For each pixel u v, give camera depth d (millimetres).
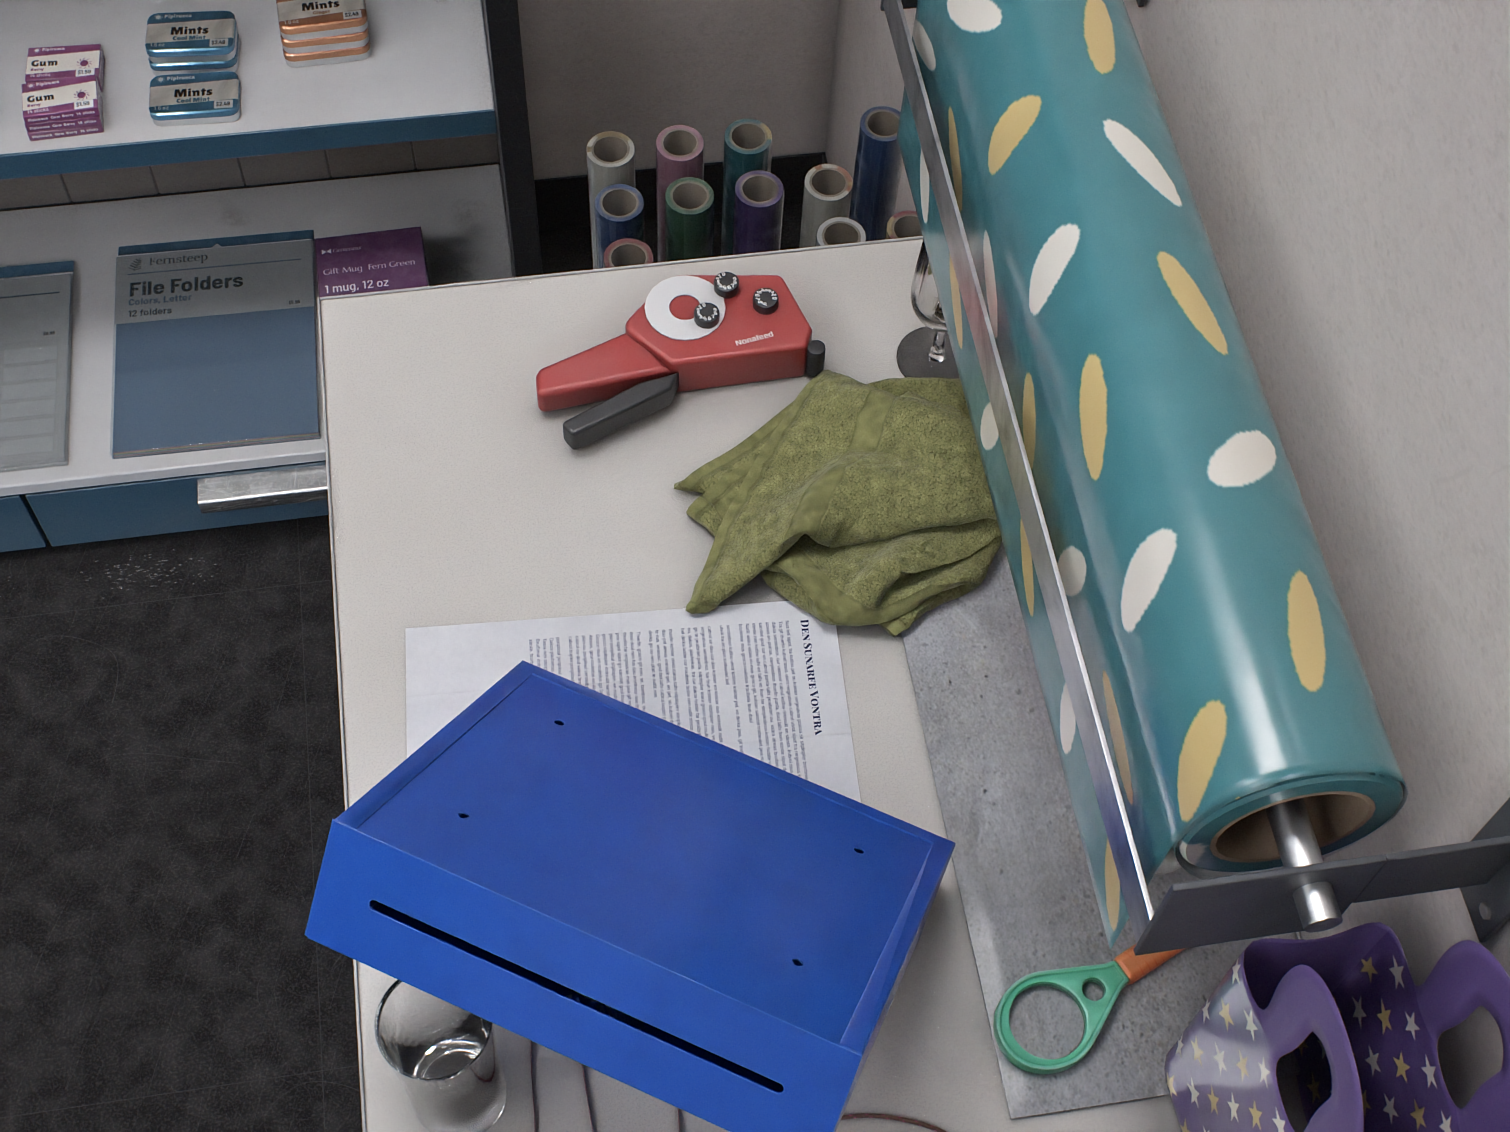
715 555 1336
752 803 1156
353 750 1266
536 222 2001
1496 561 920
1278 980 1067
